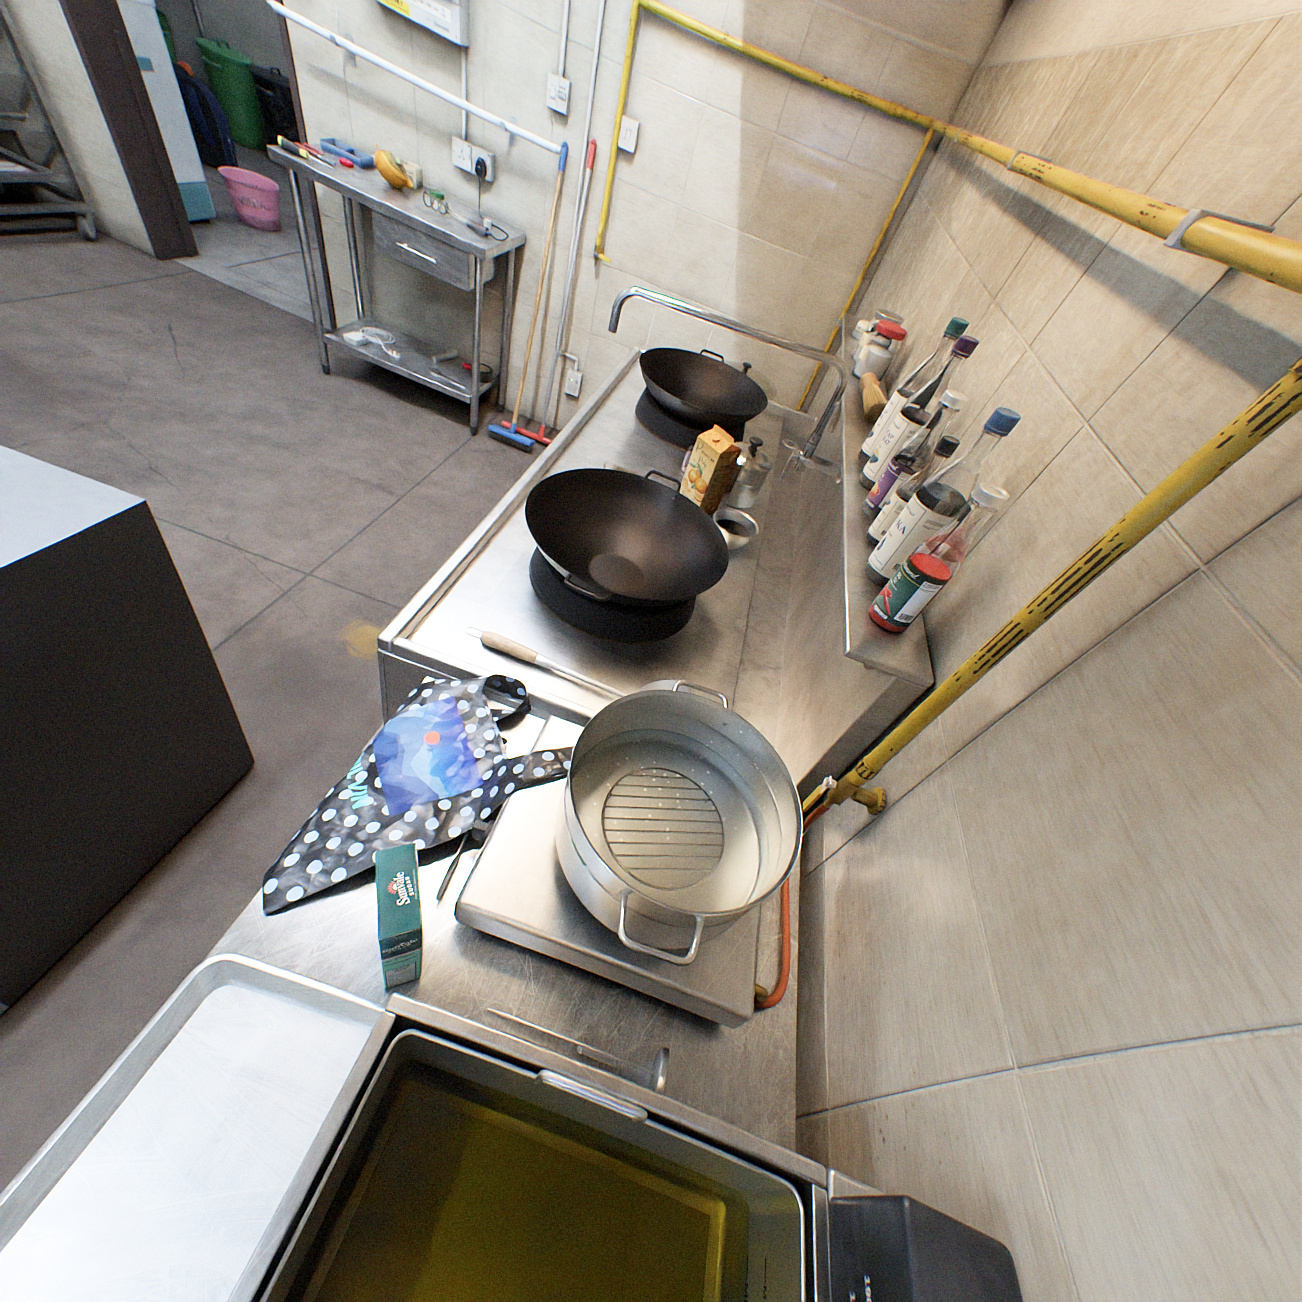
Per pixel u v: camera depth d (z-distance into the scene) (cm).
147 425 245.9
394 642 100.3
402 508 254.5
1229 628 44.5
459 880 78.0
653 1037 72.0
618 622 116.3
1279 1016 34.8
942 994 57.4
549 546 121.5
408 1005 45.5
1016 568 70.9
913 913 65.4
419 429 300.4
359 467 265.7
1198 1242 35.4
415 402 317.0
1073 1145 42.3
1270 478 46.7
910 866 68.8
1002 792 58.9
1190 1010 38.4
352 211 291.0
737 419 180.9
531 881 72.2
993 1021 51.0
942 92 224.2
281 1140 59.0
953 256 150.8
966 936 56.9
